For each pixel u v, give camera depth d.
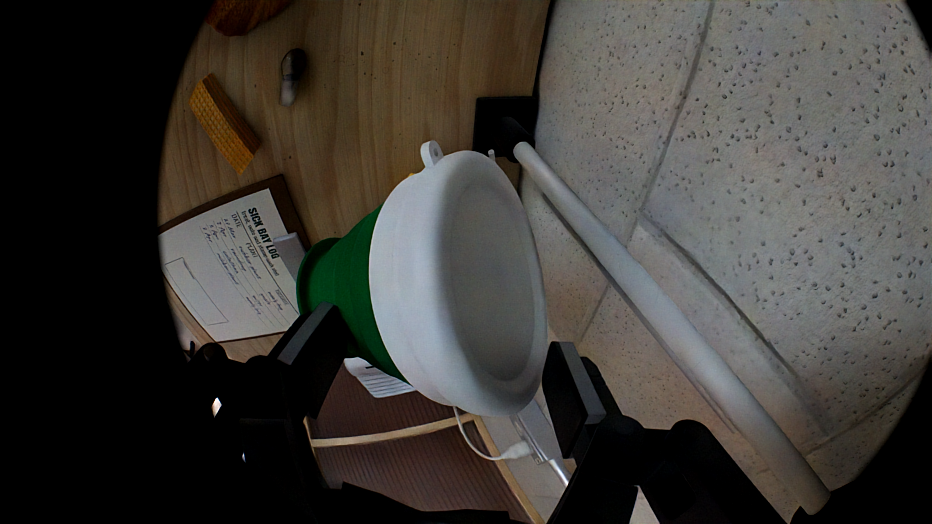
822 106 0.089
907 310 0.053
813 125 0.095
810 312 0.103
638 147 0.193
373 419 1.210
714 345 0.157
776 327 0.121
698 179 0.157
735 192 0.138
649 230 0.196
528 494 0.933
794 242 0.112
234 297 0.193
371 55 0.186
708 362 0.117
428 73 0.222
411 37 0.196
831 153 0.090
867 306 0.075
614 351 0.248
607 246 0.171
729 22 0.117
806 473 0.058
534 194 0.329
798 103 0.099
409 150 0.254
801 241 0.108
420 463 1.095
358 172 0.237
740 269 0.140
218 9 0.053
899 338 0.054
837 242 0.091
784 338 0.116
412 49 0.202
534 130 0.308
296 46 0.142
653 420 0.210
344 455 0.936
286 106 0.153
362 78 0.193
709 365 0.116
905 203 0.058
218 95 0.102
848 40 0.066
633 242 0.211
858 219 0.081
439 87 0.235
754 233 0.131
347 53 0.173
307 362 0.053
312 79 0.166
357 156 0.228
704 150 0.151
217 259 0.162
